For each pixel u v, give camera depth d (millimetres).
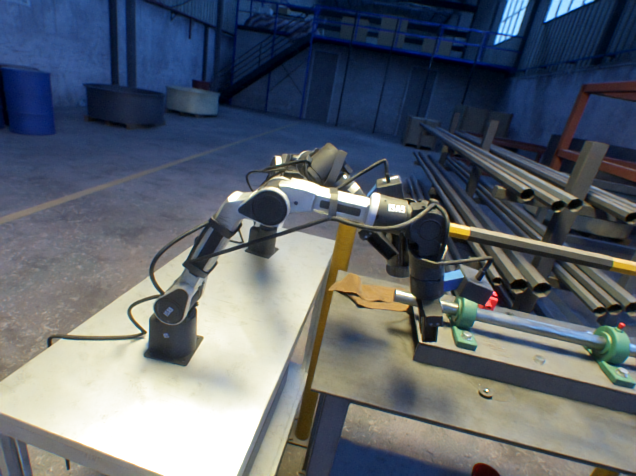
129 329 773
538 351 793
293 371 1597
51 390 607
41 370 640
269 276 1077
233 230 611
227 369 716
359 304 942
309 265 1185
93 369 661
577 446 630
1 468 614
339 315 885
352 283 973
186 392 649
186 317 681
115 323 783
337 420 714
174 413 606
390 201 566
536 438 633
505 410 683
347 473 1176
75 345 707
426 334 649
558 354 794
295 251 1265
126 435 557
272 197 554
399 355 782
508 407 691
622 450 637
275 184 589
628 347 744
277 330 852
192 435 575
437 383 721
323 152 676
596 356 794
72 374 643
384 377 713
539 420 673
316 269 1167
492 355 753
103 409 591
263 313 904
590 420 693
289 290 1024
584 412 711
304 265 1179
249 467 1122
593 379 732
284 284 1049
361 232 656
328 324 844
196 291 710
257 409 641
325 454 753
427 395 687
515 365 736
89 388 623
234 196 601
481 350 763
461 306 795
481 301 585
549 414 691
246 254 1184
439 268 568
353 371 715
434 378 733
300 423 1420
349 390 667
